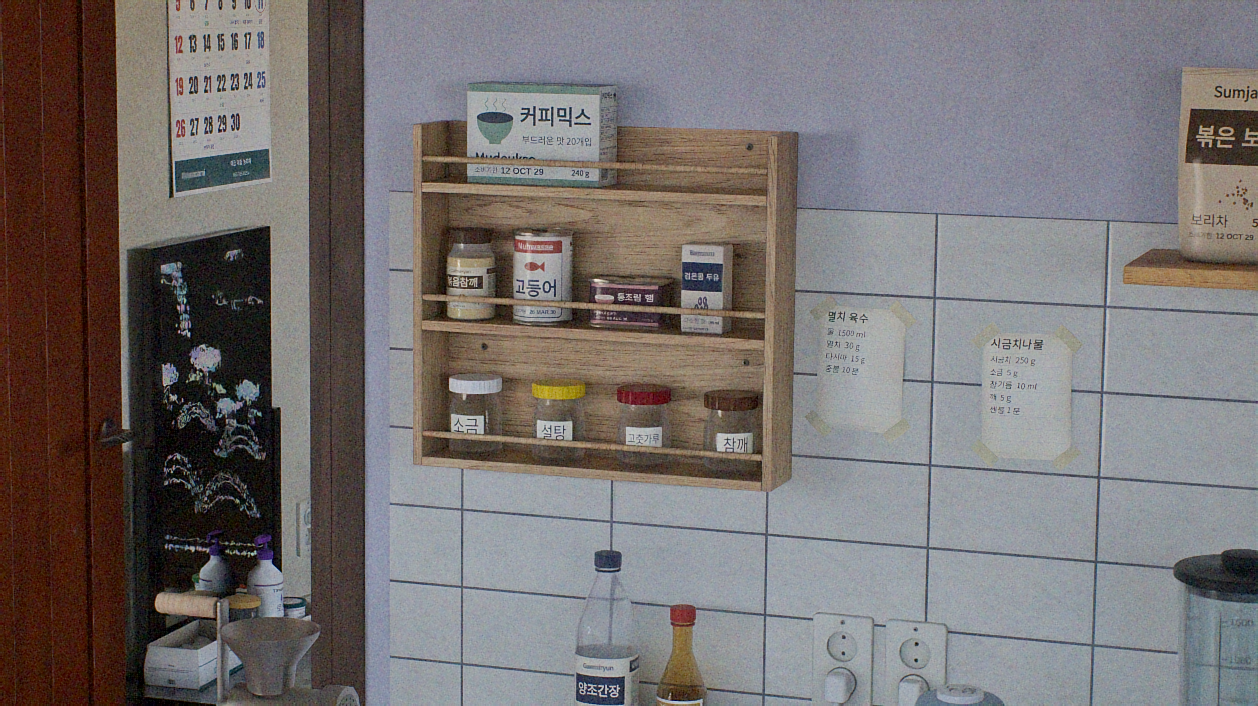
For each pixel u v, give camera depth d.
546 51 3.340
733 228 3.286
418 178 3.320
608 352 3.360
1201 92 2.985
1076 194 3.149
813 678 3.320
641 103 3.308
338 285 3.467
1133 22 3.103
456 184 3.304
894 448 3.259
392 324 3.454
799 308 3.275
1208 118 2.973
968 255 3.198
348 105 3.429
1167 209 3.118
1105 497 3.183
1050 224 3.162
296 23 5.738
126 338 5.139
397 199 3.429
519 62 3.353
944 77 3.182
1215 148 2.958
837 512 3.293
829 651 3.315
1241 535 3.137
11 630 4.567
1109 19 3.111
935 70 3.184
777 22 3.239
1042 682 3.237
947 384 3.227
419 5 3.387
